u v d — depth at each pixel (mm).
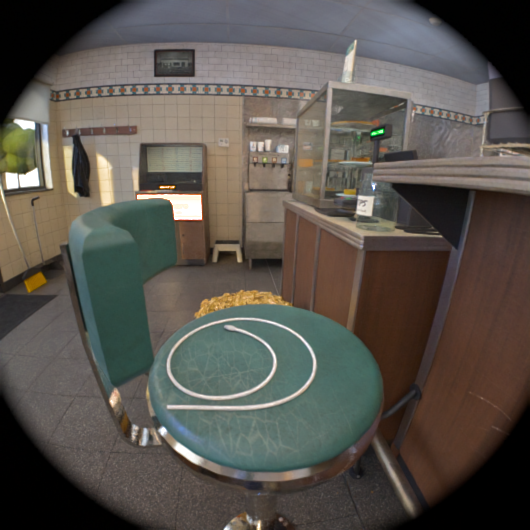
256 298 1259
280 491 254
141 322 196
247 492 254
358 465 862
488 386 528
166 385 333
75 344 1574
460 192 589
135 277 185
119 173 3205
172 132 3137
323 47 2925
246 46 2921
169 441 282
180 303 2208
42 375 1271
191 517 721
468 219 599
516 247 477
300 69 3072
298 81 3114
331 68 3101
